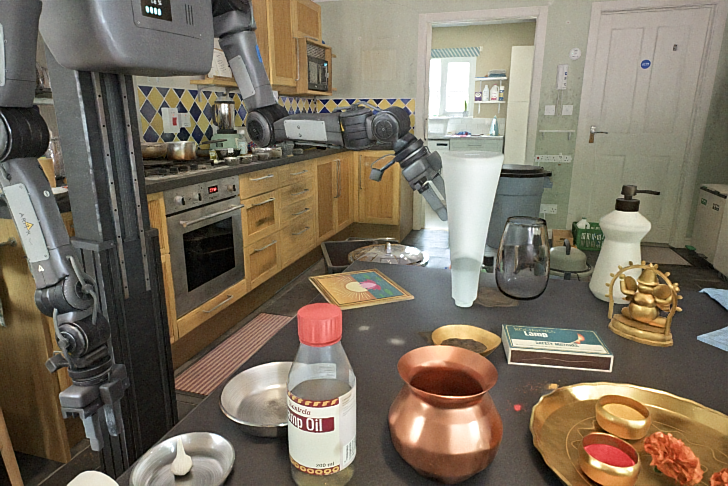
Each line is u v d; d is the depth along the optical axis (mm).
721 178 4165
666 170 4359
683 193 4274
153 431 1225
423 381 420
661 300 591
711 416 436
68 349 828
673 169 4333
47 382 1616
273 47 3425
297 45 3714
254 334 2645
